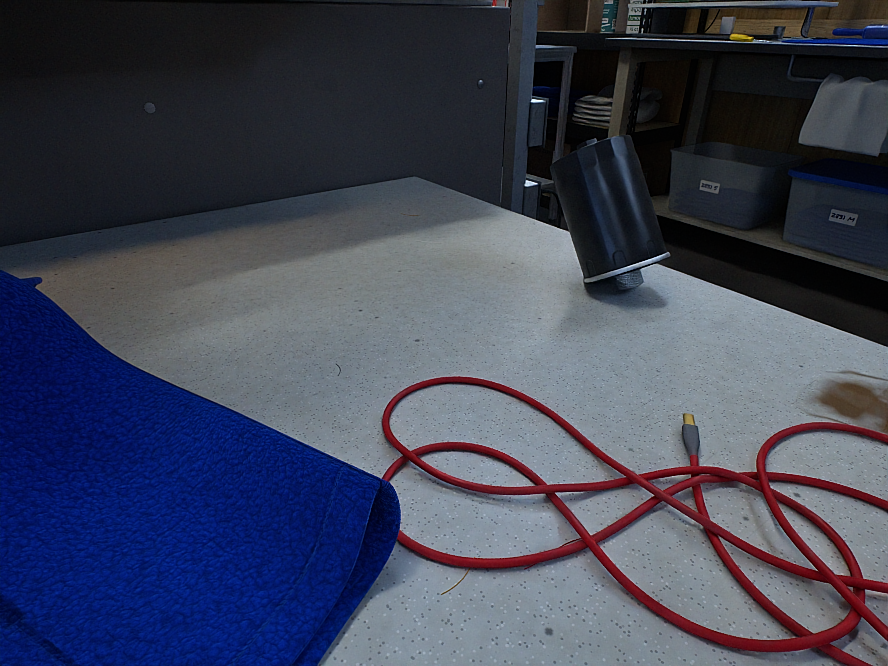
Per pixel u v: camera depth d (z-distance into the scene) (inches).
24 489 10.24
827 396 14.66
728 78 103.24
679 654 8.69
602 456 12.34
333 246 24.32
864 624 9.14
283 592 9.17
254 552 9.77
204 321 18.23
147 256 23.21
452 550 10.38
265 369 15.74
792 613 9.30
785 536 10.70
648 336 17.47
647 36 89.77
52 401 11.48
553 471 12.22
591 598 9.53
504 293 20.19
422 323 18.16
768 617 9.24
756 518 11.08
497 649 8.75
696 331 17.76
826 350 16.76
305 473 9.85
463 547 10.44
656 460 12.53
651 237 18.71
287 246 24.30
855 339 17.35
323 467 9.71
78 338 12.45
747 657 8.66
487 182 39.31
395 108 32.81
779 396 14.69
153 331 17.63
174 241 24.79
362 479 9.36
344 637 8.91
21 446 10.69
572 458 12.58
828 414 14.03
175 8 24.57
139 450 11.43
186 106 26.34
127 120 25.17
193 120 26.75
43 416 11.23
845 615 9.28
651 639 8.90
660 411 14.11
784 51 70.37
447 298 19.81
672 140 118.02
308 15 27.93
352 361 16.12
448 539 10.60
